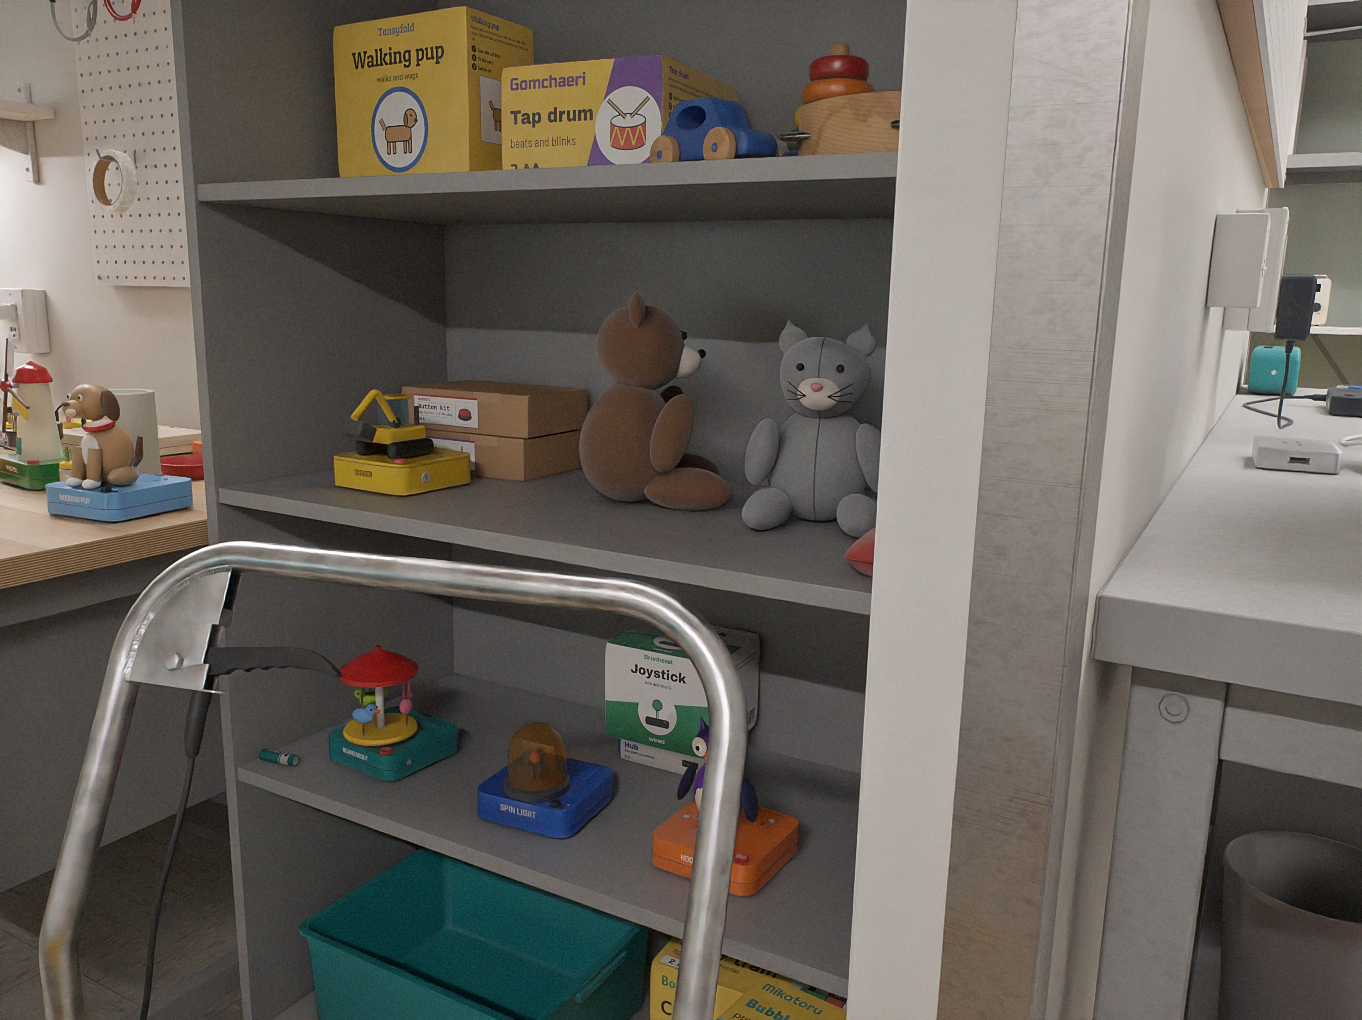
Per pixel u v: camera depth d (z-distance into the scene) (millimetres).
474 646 1569
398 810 1172
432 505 1127
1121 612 466
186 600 669
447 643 1576
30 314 1954
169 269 1750
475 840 1112
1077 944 574
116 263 1819
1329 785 1308
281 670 1311
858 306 1192
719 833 548
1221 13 644
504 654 1542
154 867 1898
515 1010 1387
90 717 1204
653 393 1133
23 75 1895
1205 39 593
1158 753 497
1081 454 395
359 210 1220
